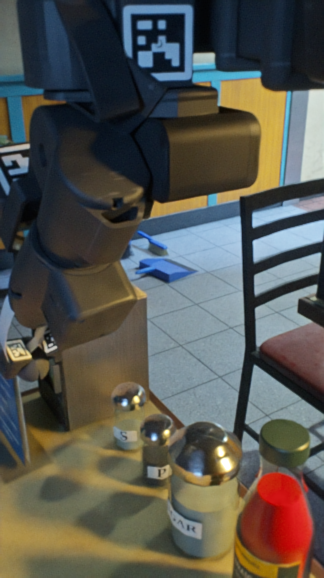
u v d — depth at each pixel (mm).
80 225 252
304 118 3785
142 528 585
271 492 432
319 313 1022
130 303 302
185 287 2814
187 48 242
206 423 535
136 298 304
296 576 435
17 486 639
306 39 168
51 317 315
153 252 3239
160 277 2907
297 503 424
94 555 556
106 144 254
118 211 249
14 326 2474
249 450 1751
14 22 2626
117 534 578
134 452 686
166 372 2140
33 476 653
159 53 240
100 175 245
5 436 700
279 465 402
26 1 233
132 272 2987
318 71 165
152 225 3449
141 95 243
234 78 3378
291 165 3879
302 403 1961
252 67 238
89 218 245
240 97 3464
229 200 3721
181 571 539
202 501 529
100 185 243
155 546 565
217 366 2174
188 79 248
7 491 633
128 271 2999
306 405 1950
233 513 545
